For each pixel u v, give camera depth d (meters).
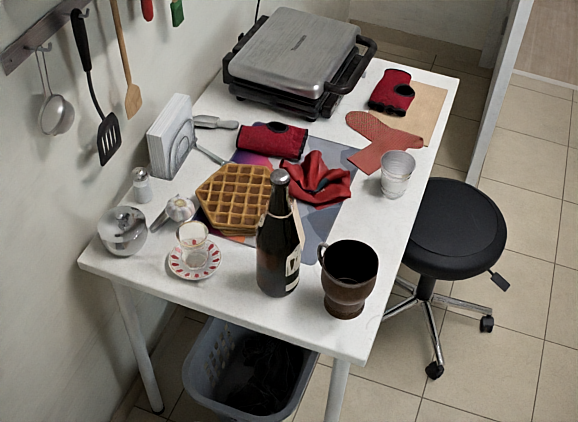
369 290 1.147
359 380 1.945
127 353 1.739
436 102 1.651
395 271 1.293
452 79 1.727
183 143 1.473
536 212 2.431
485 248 1.665
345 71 1.656
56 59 1.085
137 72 1.365
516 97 2.904
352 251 1.200
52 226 1.222
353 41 1.643
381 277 1.282
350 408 1.883
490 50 2.971
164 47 1.447
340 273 1.230
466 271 1.646
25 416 1.306
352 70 1.659
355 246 1.186
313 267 1.293
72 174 1.239
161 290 1.244
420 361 1.994
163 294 1.249
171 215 1.298
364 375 1.957
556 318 2.111
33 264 1.194
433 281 1.923
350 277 1.239
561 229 2.377
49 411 1.402
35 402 1.332
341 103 1.640
